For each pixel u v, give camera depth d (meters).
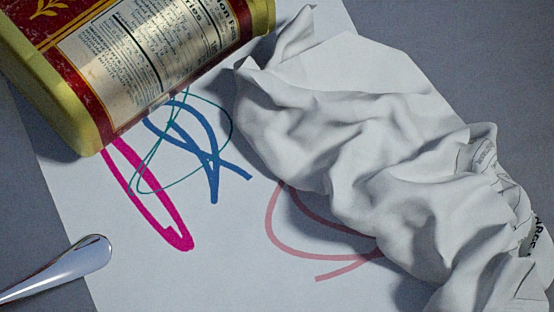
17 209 0.562
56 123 0.552
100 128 0.535
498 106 0.578
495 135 0.563
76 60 0.523
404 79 0.574
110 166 0.568
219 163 0.568
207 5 0.535
